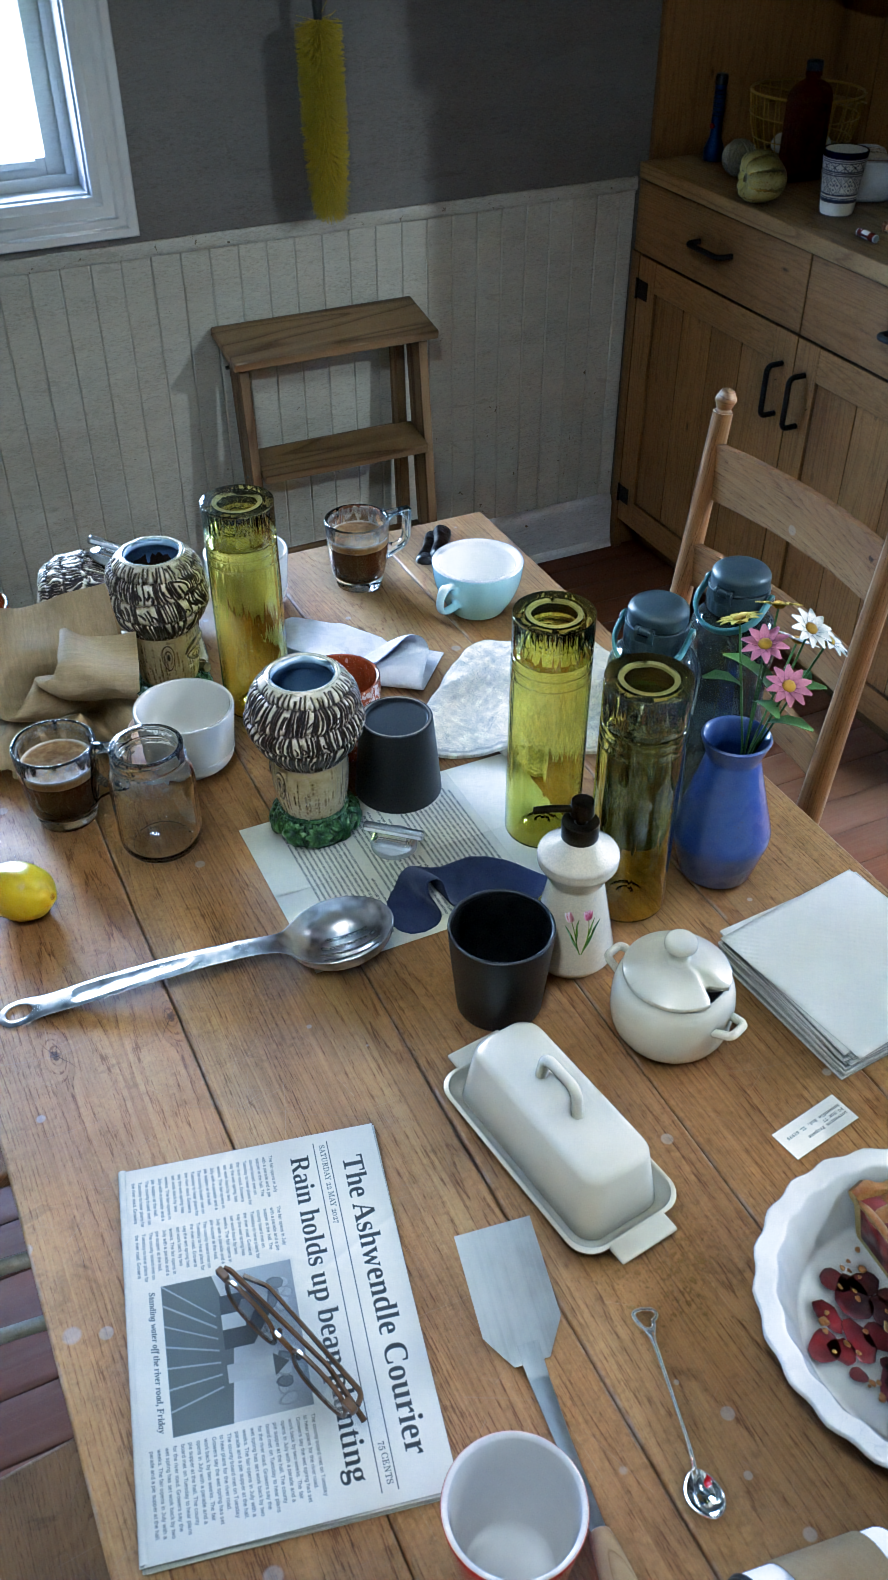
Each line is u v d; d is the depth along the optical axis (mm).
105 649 1340
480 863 1243
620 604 3091
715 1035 1020
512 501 3134
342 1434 823
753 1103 1029
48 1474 1110
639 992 1020
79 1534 1073
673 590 1794
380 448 2727
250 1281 893
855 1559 722
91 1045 1075
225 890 1219
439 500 3043
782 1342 829
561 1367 863
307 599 1629
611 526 3289
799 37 2747
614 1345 874
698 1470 804
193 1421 829
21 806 1315
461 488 3050
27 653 1342
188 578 1348
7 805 1317
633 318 2951
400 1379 850
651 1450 821
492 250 2745
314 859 1252
